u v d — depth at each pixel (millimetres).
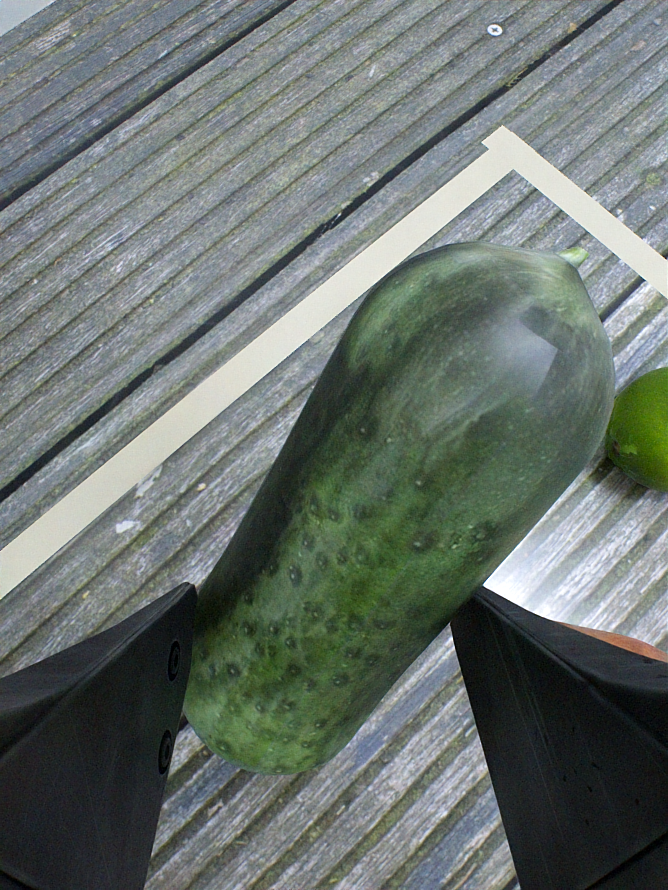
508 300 89
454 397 89
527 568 291
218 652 129
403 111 363
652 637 282
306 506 110
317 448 109
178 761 268
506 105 364
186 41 378
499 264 94
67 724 74
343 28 381
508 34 380
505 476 93
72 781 75
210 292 330
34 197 347
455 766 267
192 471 304
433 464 94
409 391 93
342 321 325
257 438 308
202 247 338
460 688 276
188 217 343
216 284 332
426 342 92
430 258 101
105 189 348
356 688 123
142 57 375
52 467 304
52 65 374
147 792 105
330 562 107
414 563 103
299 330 324
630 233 340
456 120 361
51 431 309
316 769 267
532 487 95
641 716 63
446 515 98
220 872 256
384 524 101
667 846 59
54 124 361
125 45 378
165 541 294
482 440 90
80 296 330
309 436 112
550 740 86
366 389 100
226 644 128
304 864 257
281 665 119
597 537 294
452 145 356
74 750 76
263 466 304
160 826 261
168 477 303
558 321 89
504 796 109
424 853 258
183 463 305
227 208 345
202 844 259
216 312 327
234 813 262
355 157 354
